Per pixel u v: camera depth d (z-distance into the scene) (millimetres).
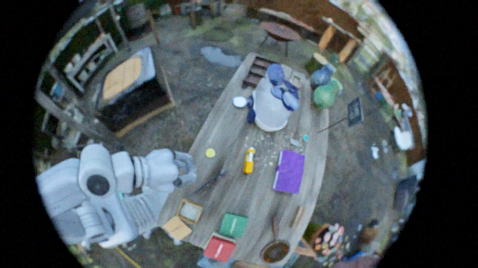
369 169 1128
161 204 737
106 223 219
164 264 669
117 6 1080
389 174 1035
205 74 1566
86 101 1405
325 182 1094
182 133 1247
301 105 523
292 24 2458
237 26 2309
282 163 396
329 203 993
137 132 1224
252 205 366
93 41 1215
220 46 1863
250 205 369
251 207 363
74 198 54
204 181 391
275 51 1910
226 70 1608
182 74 1563
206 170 404
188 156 285
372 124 1502
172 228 306
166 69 1611
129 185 149
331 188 1063
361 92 1862
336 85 386
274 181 393
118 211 276
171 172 210
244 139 450
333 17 1405
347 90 1754
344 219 875
